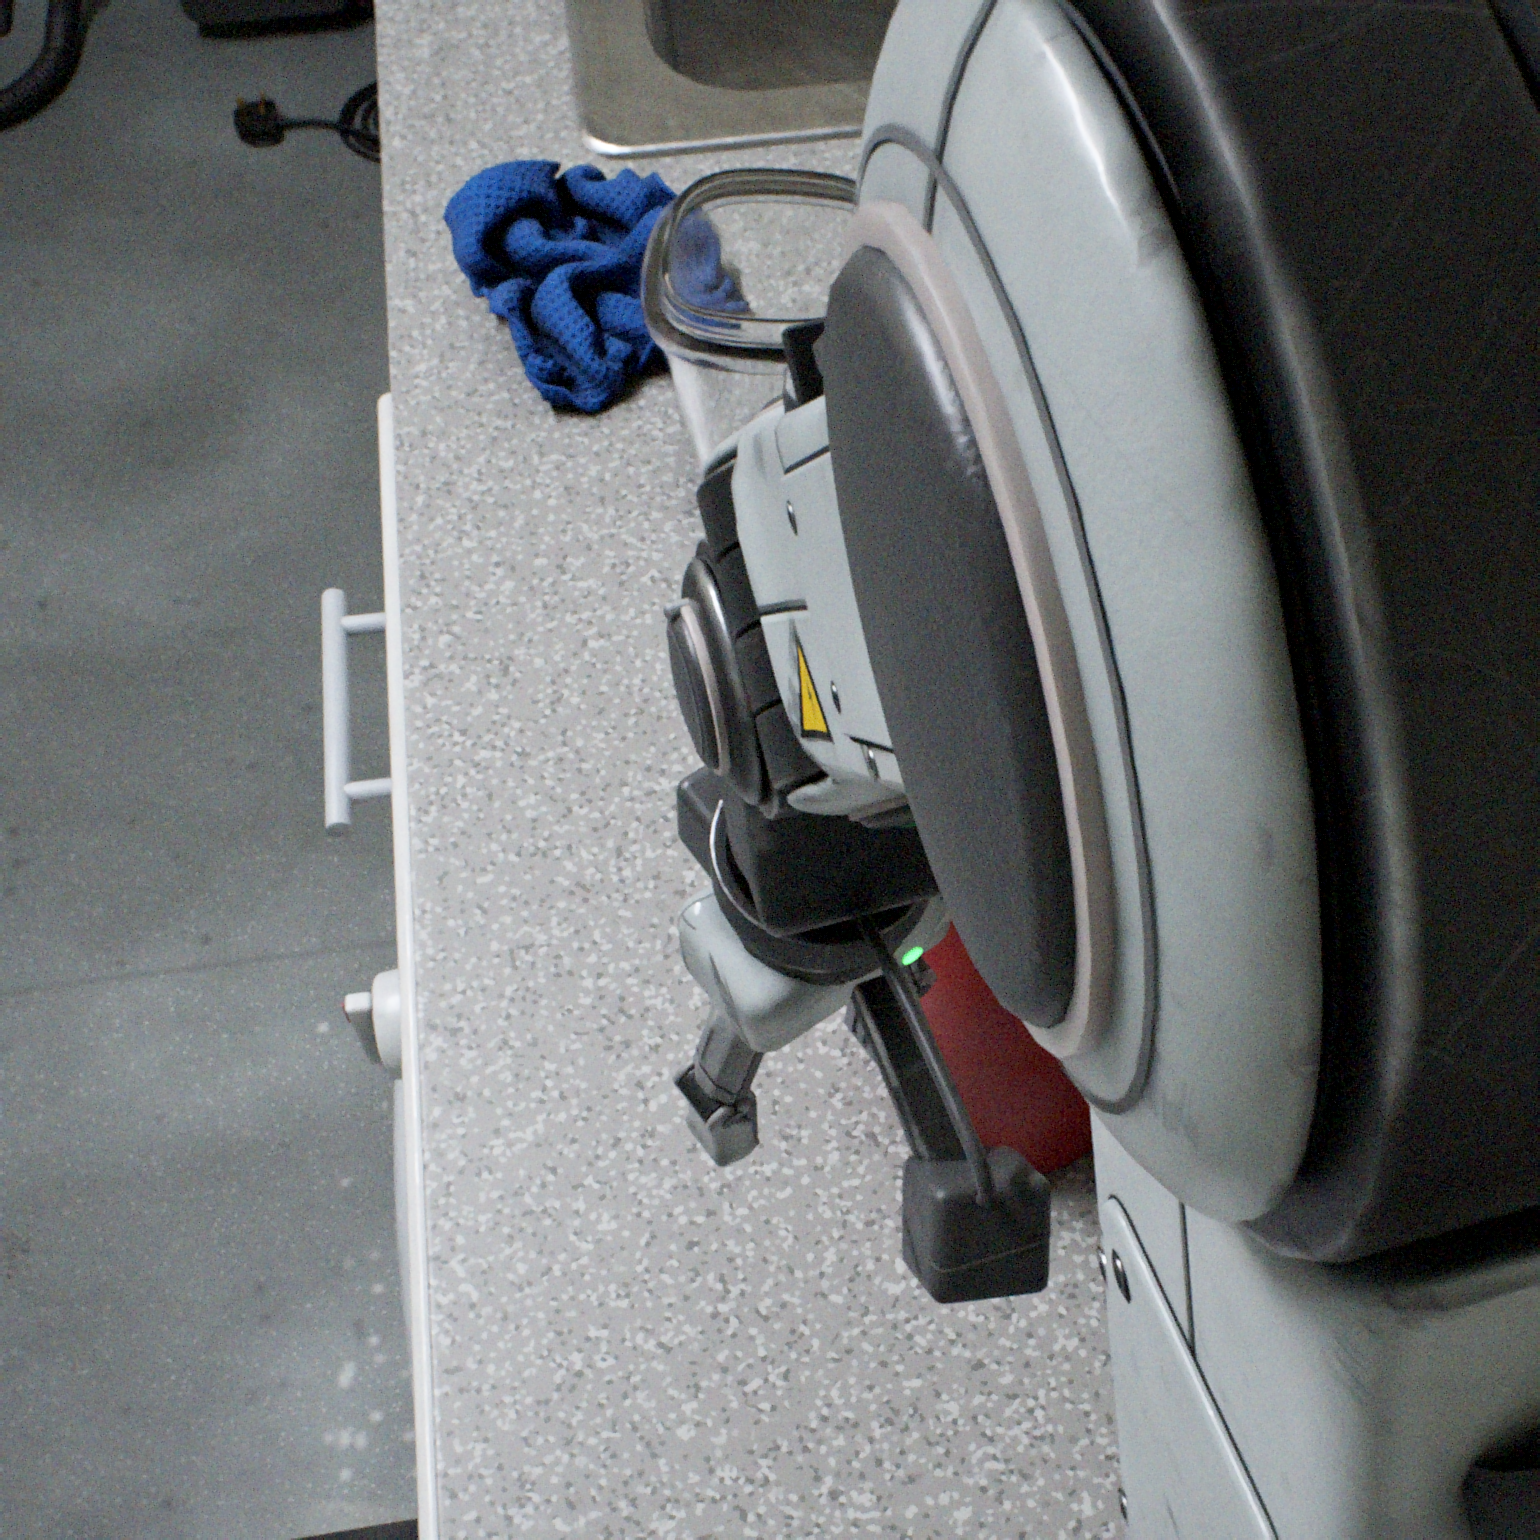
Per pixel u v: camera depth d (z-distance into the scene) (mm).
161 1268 1719
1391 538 78
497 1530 687
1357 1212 97
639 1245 736
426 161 1011
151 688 2009
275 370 2216
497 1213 742
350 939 1874
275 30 2488
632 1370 714
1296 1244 108
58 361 2220
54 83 2410
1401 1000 85
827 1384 712
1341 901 87
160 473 2144
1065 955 100
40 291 2271
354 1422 1656
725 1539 686
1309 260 78
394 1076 925
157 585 2072
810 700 294
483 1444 701
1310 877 85
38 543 2097
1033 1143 727
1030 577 89
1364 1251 104
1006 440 89
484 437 923
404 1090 836
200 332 2242
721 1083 518
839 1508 691
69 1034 1825
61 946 1868
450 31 1058
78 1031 1826
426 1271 796
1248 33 81
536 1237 737
